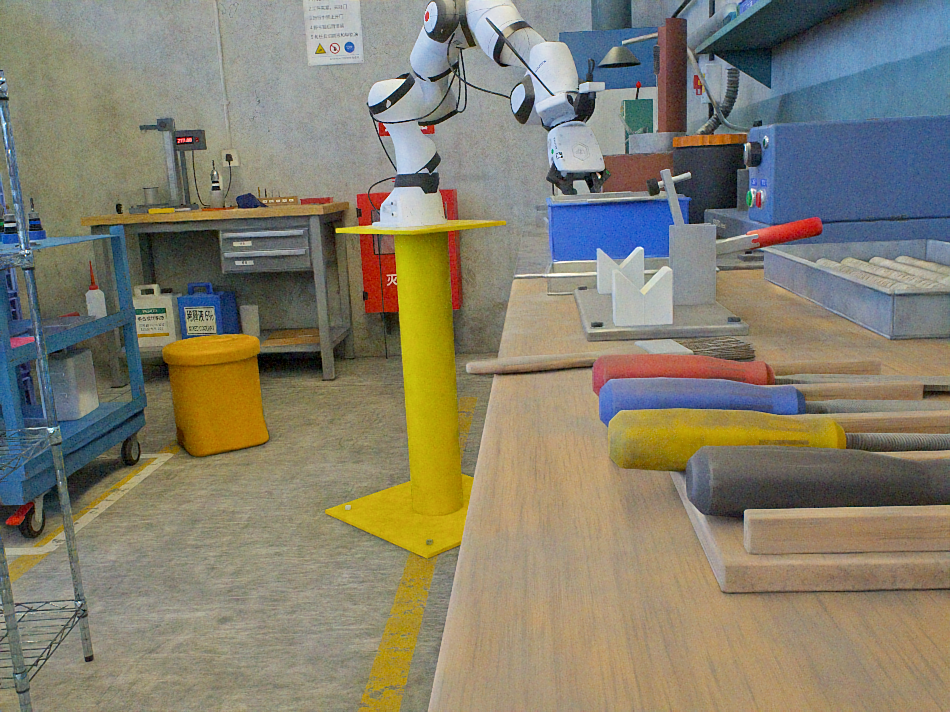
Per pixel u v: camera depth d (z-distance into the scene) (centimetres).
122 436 308.8
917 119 121.0
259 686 177.1
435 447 253.2
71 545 183.9
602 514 37.7
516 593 31.1
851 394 46.5
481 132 467.6
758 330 76.0
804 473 31.9
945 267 92.7
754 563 29.9
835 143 122.3
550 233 150.1
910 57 156.5
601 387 49.4
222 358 323.3
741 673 25.6
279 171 478.7
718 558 30.6
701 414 38.4
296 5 459.9
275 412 386.5
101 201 488.3
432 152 240.4
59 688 180.0
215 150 478.4
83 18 468.1
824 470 31.9
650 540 34.9
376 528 250.5
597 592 30.8
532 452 46.4
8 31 472.0
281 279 491.3
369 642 191.8
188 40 467.1
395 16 458.0
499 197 474.2
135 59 470.9
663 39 238.1
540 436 49.1
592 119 406.9
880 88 170.5
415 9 456.6
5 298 318.3
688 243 83.8
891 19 164.2
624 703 24.4
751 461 32.3
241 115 473.6
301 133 473.6
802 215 124.6
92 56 472.0
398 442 334.2
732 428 37.7
